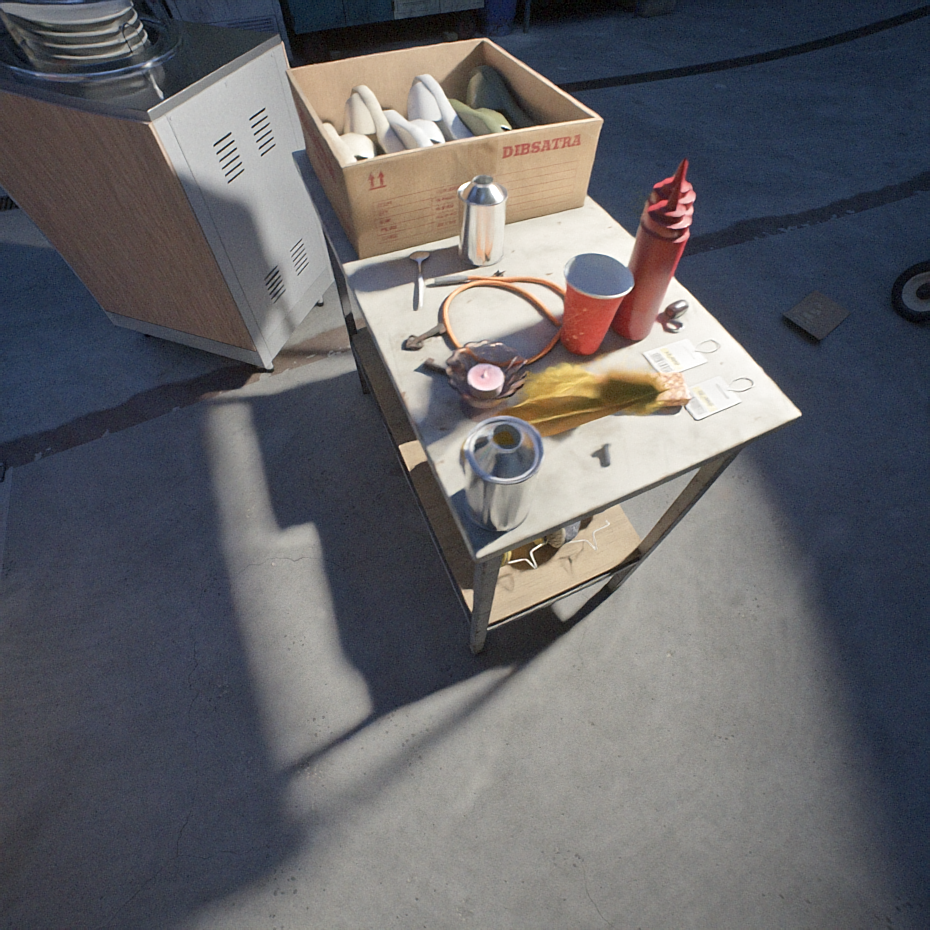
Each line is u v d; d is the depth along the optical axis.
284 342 1.536
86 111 0.881
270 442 1.456
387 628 1.175
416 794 0.984
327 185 0.753
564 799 0.976
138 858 0.917
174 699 1.076
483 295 0.669
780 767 0.995
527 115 0.824
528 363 0.599
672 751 1.019
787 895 0.885
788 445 1.445
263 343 1.432
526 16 3.396
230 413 1.514
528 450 0.409
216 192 1.058
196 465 1.415
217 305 1.278
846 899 0.886
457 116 0.803
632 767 1.005
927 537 1.278
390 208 0.659
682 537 1.291
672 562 1.255
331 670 1.121
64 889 0.898
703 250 1.962
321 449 1.442
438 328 0.624
